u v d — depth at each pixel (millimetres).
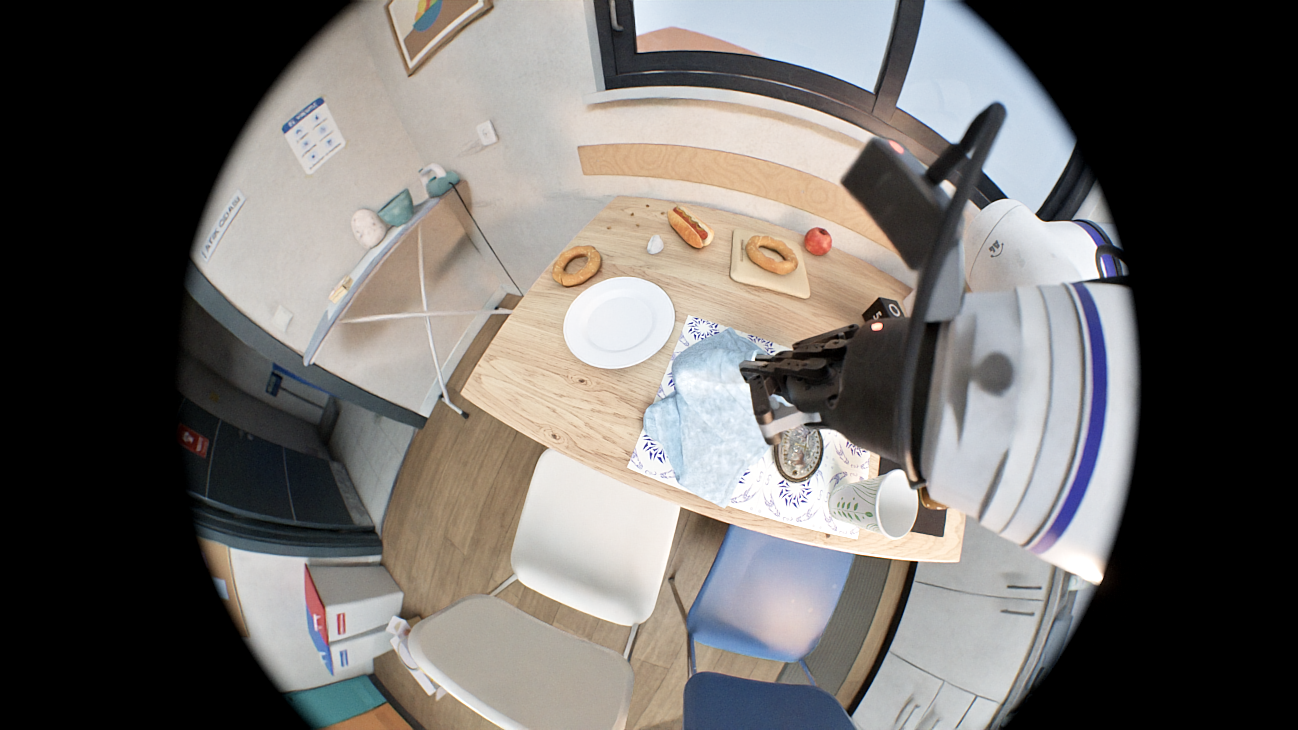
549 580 461
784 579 442
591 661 264
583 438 330
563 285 452
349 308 534
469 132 456
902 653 347
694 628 405
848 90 191
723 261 467
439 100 303
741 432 305
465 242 1037
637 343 383
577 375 371
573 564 483
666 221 539
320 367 438
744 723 148
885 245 421
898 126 198
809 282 441
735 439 298
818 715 135
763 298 422
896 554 222
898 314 328
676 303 422
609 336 392
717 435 302
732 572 461
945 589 368
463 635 206
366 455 1022
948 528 213
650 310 409
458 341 1247
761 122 332
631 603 440
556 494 555
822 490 281
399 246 677
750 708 181
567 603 438
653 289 415
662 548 493
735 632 394
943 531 211
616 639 698
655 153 481
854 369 89
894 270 465
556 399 356
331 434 1086
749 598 432
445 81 242
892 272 474
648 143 462
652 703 538
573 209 741
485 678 148
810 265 465
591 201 691
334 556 406
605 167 553
